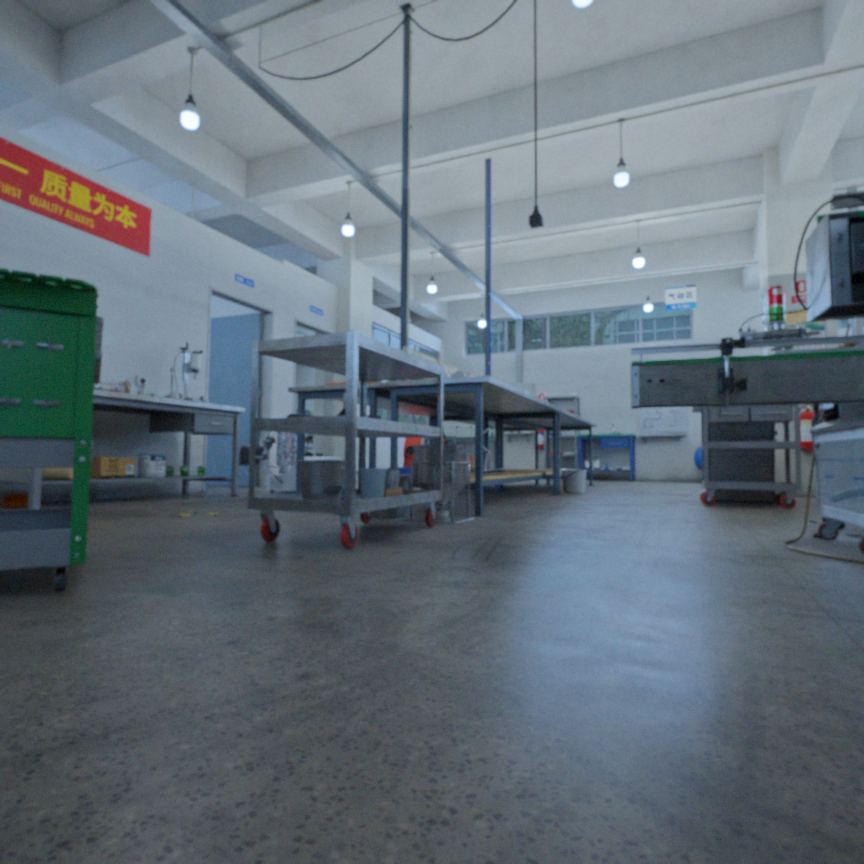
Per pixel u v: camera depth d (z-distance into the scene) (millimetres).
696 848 491
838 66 3977
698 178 6148
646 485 7884
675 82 4354
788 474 4392
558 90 4730
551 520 3175
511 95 4900
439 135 5164
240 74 3949
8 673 876
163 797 559
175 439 5270
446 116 5146
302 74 4728
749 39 4160
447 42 4353
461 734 692
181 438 5333
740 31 4188
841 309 1071
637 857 479
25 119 4677
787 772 612
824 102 4376
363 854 480
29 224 4113
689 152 5877
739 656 977
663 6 3994
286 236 7093
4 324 1344
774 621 1193
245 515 3327
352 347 2079
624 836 506
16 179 4033
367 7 4022
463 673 889
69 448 1407
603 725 718
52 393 1388
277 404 6618
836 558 1960
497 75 4722
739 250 7871
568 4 3982
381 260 7929
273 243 8446
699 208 6228
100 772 602
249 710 753
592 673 893
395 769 612
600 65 4594
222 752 645
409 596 1387
